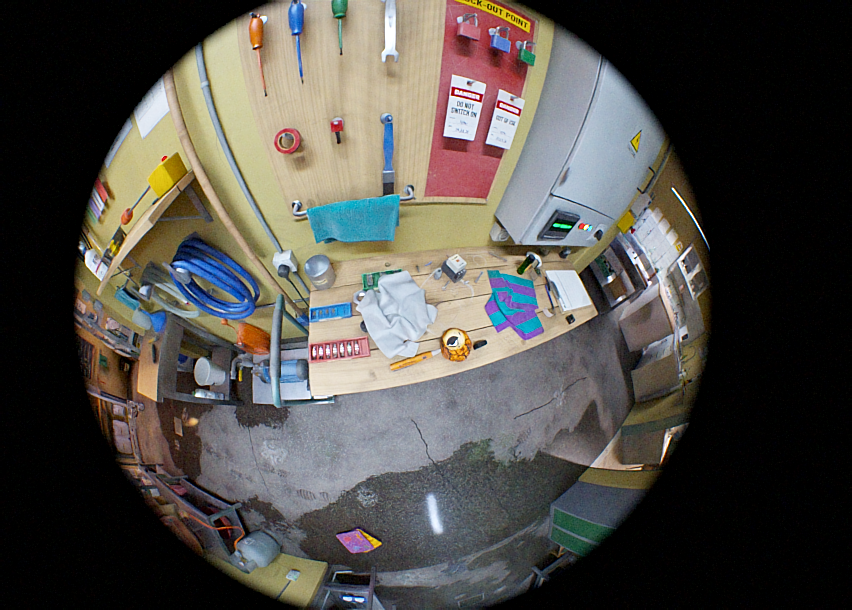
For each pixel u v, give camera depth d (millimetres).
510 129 252
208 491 499
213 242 406
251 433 966
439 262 650
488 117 252
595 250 620
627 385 976
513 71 129
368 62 145
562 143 201
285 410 1103
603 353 1259
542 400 1125
